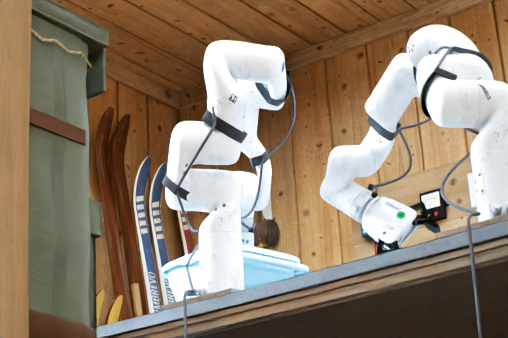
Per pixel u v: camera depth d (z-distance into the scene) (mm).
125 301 4201
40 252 1524
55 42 1653
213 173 2777
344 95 4504
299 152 4563
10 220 1290
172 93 4956
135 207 4492
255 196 2925
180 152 2720
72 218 1590
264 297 2507
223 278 2687
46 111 1598
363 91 4456
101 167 4414
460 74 2453
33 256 1513
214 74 2722
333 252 4355
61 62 1654
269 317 2525
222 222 2732
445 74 2396
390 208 2820
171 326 2658
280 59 2743
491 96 2367
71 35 1683
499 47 4158
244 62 2743
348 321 2731
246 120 2876
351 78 4504
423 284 2474
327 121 4520
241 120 2746
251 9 4348
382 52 4448
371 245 4247
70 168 1614
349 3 4333
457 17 4288
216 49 2752
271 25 4469
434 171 4168
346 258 4319
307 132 4563
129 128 4703
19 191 1312
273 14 4391
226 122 2727
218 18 4401
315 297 2440
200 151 2719
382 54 4445
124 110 4706
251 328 2746
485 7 4225
